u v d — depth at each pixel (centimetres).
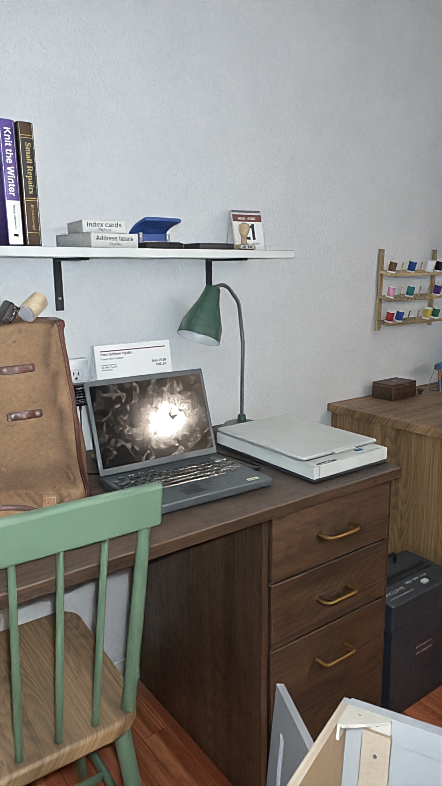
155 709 168.8
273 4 170.8
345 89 192.1
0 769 94.7
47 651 122.8
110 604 171.5
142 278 160.3
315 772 66.0
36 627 131.0
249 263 180.9
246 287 181.7
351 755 77.9
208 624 144.0
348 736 78.2
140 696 173.9
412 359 236.7
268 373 192.8
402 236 220.7
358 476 137.2
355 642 145.8
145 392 139.9
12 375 108.2
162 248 143.6
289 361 197.4
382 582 148.5
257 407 192.4
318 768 67.1
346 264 205.8
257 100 172.9
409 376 237.4
